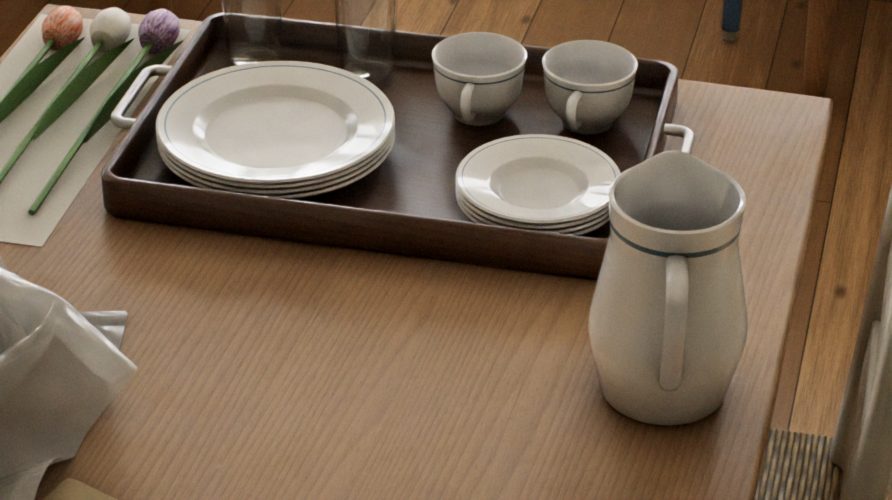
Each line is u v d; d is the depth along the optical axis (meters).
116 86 2.080
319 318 1.795
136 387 1.717
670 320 1.566
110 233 1.899
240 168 1.911
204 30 2.124
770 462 2.112
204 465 1.638
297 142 1.966
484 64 2.066
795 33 3.794
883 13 3.860
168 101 1.997
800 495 2.071
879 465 1.660
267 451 1.653
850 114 3.564
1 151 2.011
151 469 1.634
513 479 1.626
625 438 1.666
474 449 1.655
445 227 1.841
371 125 1.970
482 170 1.911
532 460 1.644
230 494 1.611
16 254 1.871
